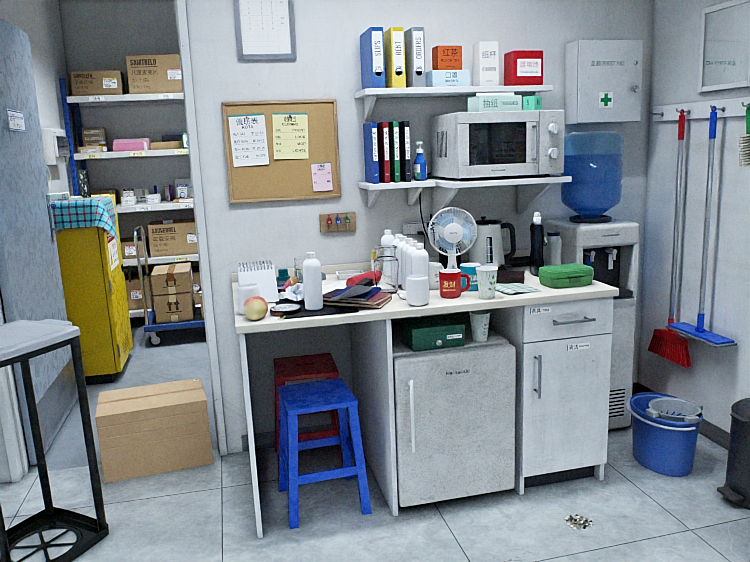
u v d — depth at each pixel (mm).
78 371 2190
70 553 2173
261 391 2923
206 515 2442
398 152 2654
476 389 2340
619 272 2953
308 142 2746
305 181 2776
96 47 5098
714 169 2709
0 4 3566
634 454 2730
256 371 2900
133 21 5122
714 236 2744
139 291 5163
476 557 2127
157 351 4527
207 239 2739
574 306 2368
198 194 2684
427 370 2281
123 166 5317
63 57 4995
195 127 2630
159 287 4577
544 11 2878
